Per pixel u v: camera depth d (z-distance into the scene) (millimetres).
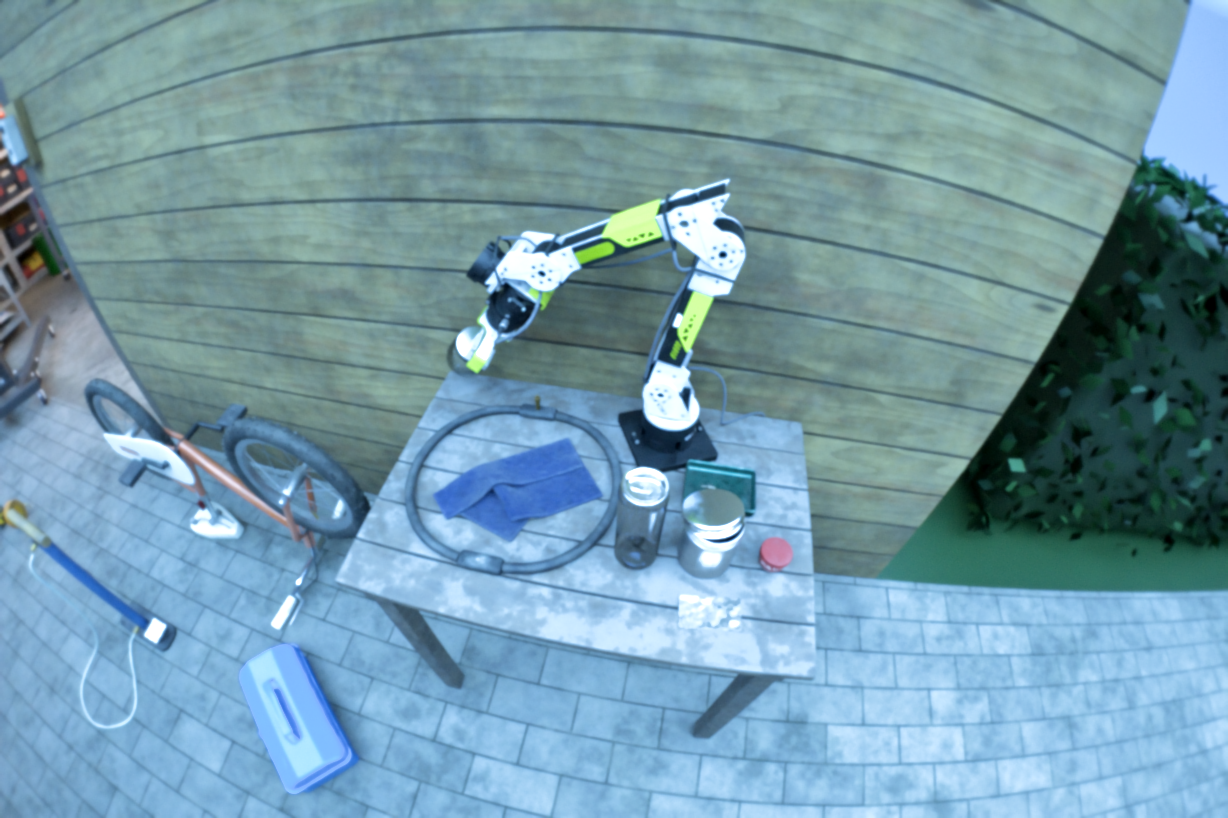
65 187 876
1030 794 857
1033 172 564
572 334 966
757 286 821
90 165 823
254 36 618
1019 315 728
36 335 1995
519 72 643
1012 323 742
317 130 741
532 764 1024
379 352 1098
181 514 1434
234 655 1127
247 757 939
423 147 747
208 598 1236
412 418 1239
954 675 1138
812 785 975
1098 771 845
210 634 1157
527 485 842
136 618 1073
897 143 605
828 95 586
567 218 801
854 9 495
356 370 1155
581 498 827
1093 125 480
